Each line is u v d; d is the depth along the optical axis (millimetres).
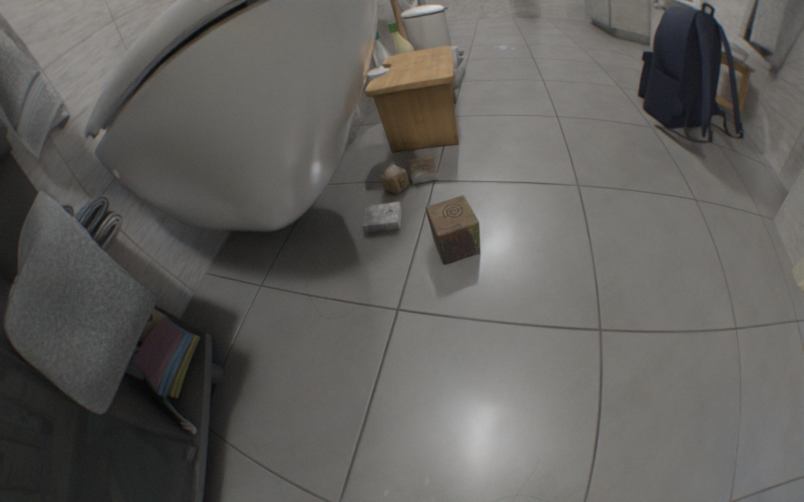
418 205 552
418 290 436
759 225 273
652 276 337
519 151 586
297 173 338
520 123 657
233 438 340
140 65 133
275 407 365
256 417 359
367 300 447
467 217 400
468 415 308
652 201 415
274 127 247
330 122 311
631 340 297
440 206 427
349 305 449
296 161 315
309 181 377
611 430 240
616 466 208
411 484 268
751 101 327
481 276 423
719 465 113
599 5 1117
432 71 538
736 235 299
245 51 168
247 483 290
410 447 298
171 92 170
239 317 490
